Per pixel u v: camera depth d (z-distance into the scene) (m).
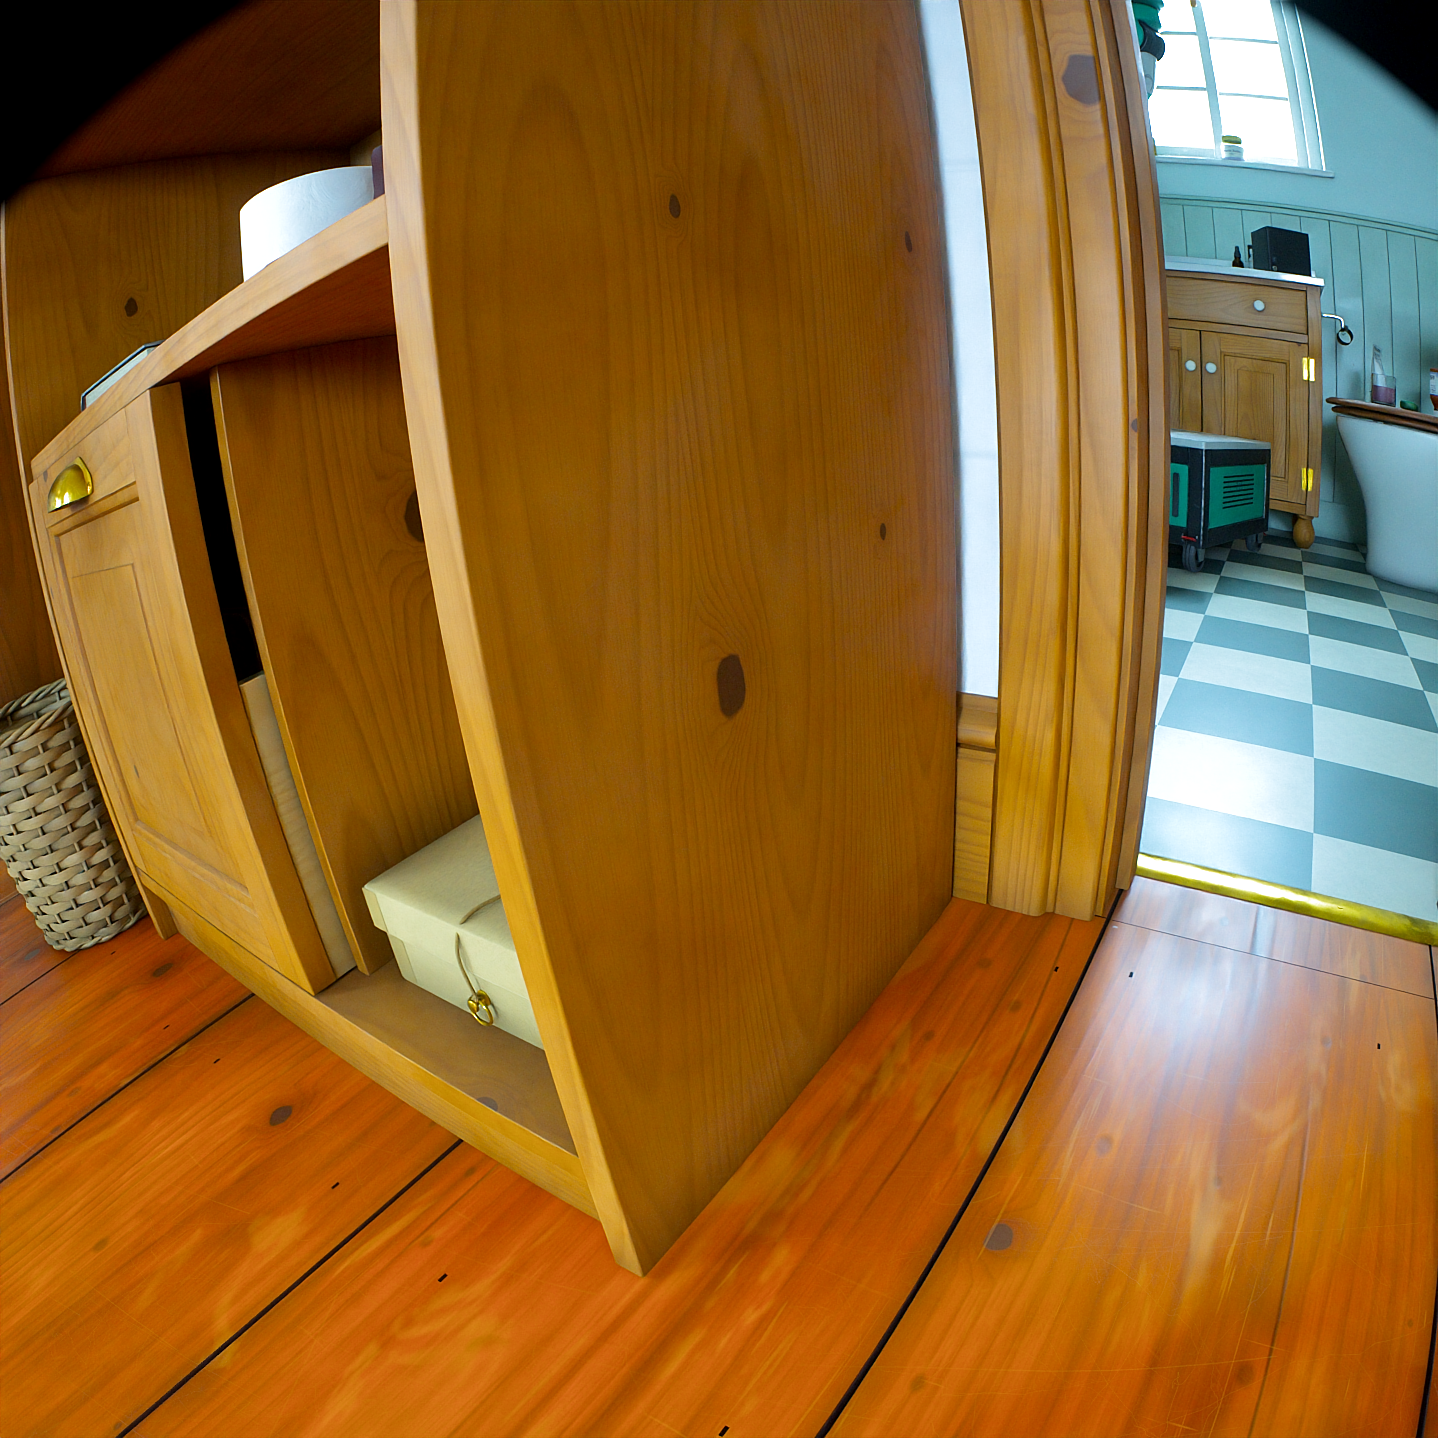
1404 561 1.679
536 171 0.212
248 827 0.440
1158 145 1.948
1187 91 1.782
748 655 0.380
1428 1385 0.281
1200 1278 0.376
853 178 0.359
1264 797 0.809
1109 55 0.348
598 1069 0.351
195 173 0.505
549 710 0.287
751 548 0.364
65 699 0.753
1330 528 2.223
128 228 0.477
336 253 0.220
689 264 0.284
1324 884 0.666
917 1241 0.426
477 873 0.482
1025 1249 0.412
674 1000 0.389
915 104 0.391
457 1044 0.460
